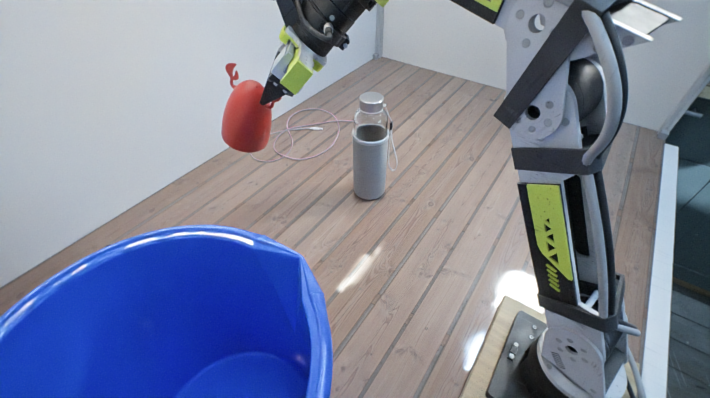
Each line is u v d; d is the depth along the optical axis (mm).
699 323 1411
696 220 1276
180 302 381
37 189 567
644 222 679
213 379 469
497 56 1032
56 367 297
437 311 547
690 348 1339
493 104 1014
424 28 1112
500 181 769
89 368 328
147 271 335
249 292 380
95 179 636
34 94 514
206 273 361
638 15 217
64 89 542
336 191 748
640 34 197
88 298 308
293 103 1001
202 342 443
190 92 720
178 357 430
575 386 379
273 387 462
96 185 642
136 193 714
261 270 333
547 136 268
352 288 577
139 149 681
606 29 196
